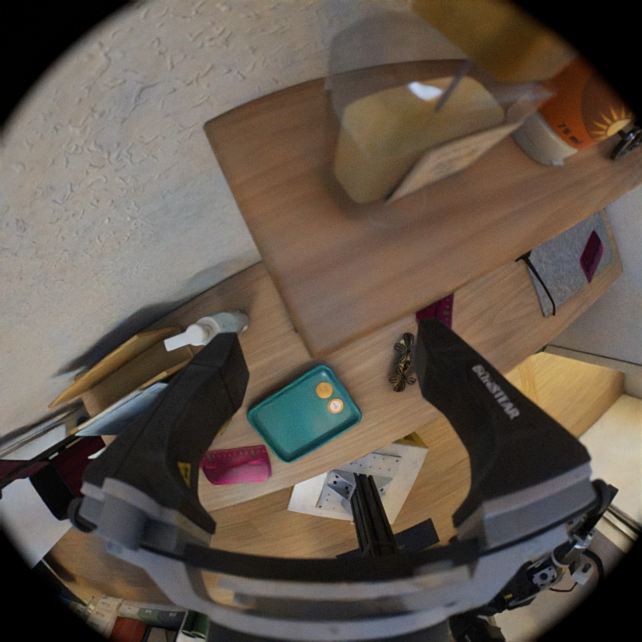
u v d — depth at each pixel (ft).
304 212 0.321
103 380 1.351
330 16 0.187
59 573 4.478
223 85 0.256
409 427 1.482
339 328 0.333
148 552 0.171
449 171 0.257
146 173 0.348
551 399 4.344
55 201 0.249
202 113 0.291
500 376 0.283
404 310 0.334
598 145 0.323
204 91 0.250
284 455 1.440
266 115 0.307
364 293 0.331
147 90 0.196
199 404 0.321
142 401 1.118
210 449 1.451
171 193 0.448
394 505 2.684
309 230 0.323
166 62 0.171
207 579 4.426
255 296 1.395
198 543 0.207
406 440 2.768
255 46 0.208
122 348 0.966
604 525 2.139
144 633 3.292
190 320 1.391
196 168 0.418
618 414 4.031
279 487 1.484
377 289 0.331
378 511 2.046
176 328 1.328
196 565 0.170
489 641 0.636
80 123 0.171
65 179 0.231
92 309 0.711
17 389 0.770
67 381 1.394
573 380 4.346
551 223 0.333
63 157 0.195
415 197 0.324
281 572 0.171
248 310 1.399
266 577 0.167
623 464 2.817
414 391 1.465
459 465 4.345
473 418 0.283
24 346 0.536
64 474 1.976
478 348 1.462
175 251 0.726
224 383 0.355
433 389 0.353
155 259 0.694
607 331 2.000
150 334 1.067
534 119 0.254
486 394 0.267
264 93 0.308
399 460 2.600
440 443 4.284
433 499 4.386
